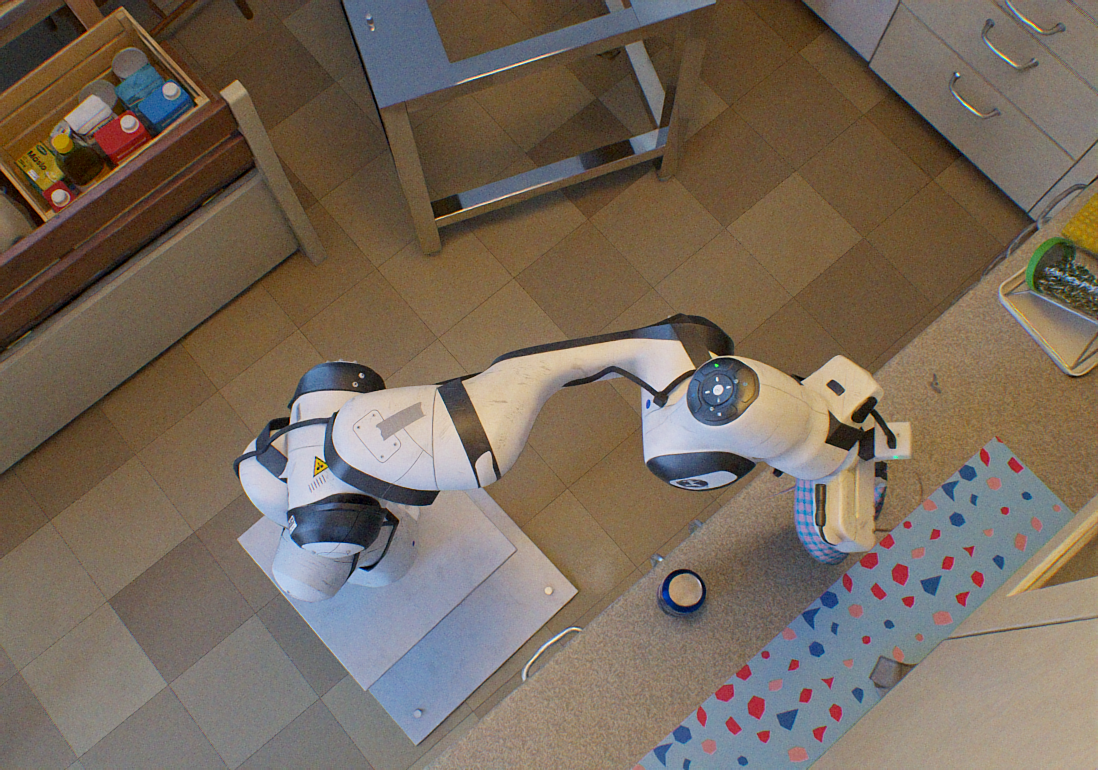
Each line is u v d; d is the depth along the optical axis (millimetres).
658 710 1616
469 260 2793
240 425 2682
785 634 1640
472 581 1826
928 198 2815
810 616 1647
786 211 2813
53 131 2310
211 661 2525
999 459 1708
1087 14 2133
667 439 1078
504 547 1841
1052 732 662
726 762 1591
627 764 1596
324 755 2462
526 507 2611
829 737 1598
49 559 2599
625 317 2741
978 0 2344
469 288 2771
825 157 2854
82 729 2489
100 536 2612
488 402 1098
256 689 2506
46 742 2483
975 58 2470
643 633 1647
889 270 2762
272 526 1859
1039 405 1734
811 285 2755
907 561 1667
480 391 1106
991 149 2634
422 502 1141
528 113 2908
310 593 1467
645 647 1642
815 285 2755
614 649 1642
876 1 2621
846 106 2894
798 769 1587
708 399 1021
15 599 2575
